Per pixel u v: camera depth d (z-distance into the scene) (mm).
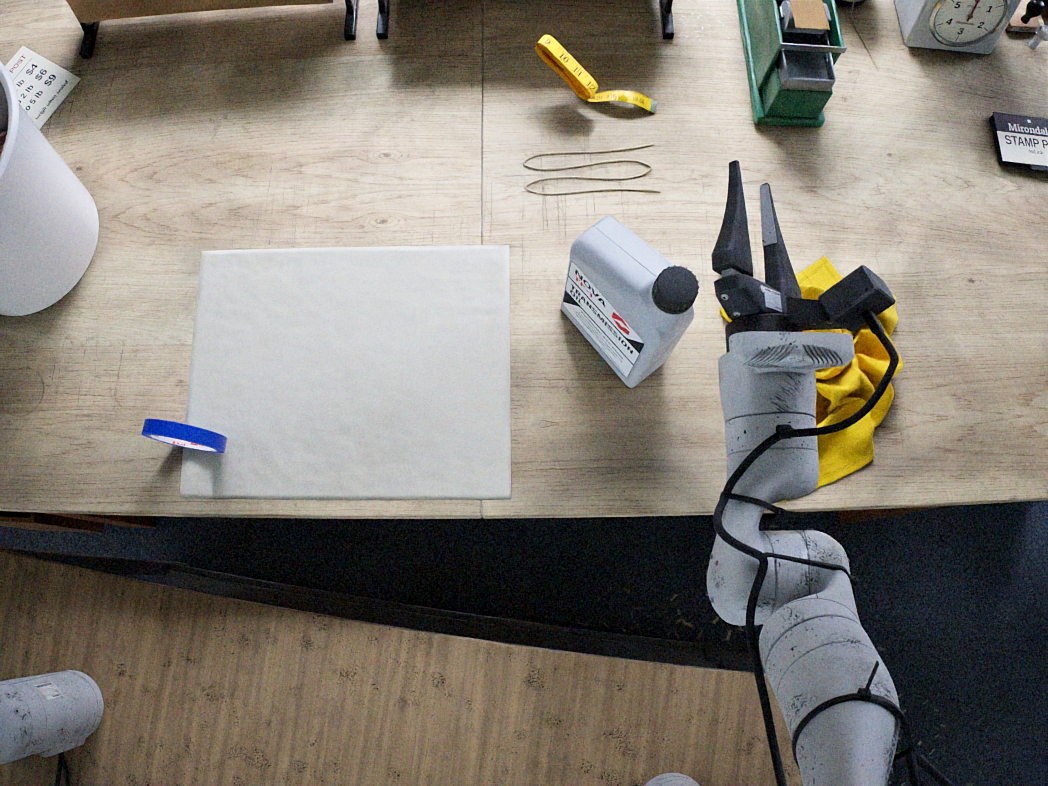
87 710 907
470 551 1777
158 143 1043
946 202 1036
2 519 1481
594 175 1035
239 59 1077
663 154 1045
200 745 941
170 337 975
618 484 938
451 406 958
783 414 575
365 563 1767
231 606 985
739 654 1359
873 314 570
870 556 1781
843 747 384
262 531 1781
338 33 1088
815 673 442
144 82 1068
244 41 1085
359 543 1778
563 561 1774
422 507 929
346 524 1788
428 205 1022
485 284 996
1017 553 1782
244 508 925
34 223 848
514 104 1061
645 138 1050
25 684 821
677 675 972
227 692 959
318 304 988
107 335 975
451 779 938
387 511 927
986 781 1650
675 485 938
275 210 1019
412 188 1028
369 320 983
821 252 1013
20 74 1072
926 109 1072
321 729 950
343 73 1071
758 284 598
